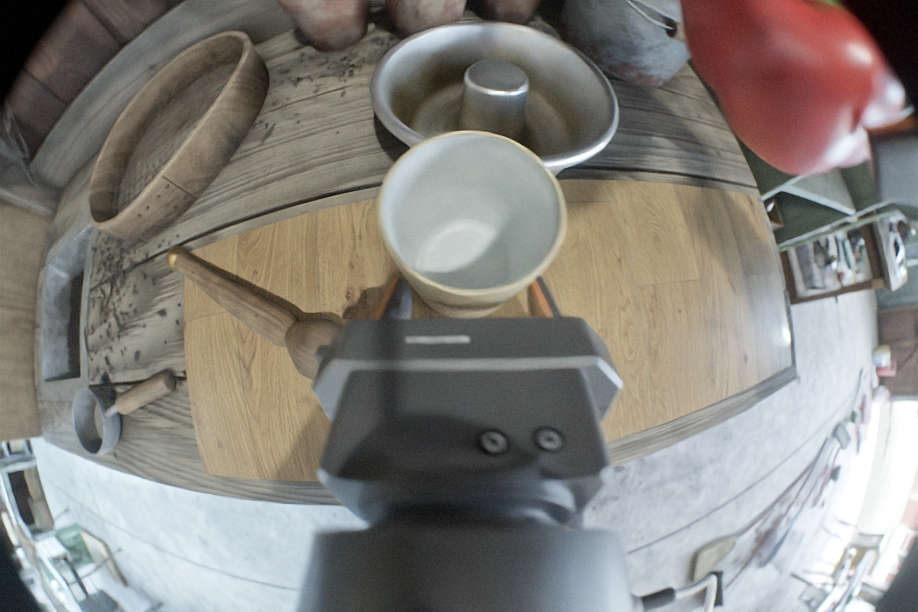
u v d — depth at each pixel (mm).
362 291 222
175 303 223
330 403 114
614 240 229
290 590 950
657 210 234
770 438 1048
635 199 234
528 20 256
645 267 228
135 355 211
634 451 216
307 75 251
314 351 175
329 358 106
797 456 1032
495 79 169
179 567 916
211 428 208
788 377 224
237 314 190
